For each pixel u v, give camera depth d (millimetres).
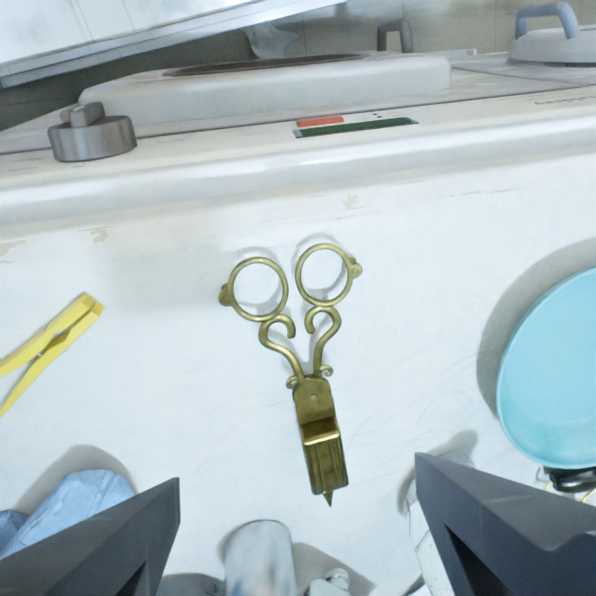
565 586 61
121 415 265
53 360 236
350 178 283
